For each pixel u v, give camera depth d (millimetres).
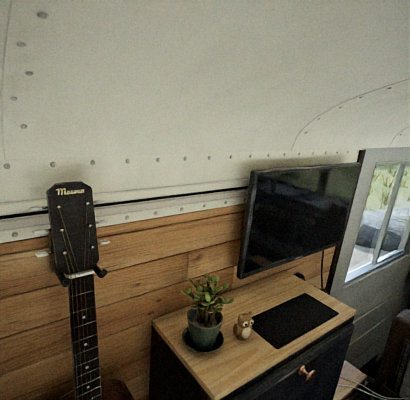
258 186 841
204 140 765
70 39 369
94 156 628
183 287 893
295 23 390
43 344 690
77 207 553
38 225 604
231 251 968
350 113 948
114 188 674
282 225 963
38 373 705
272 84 620
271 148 926
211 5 333
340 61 547
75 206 551
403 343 1208
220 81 563
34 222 595
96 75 463
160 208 761
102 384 752
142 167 698
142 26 361
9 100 466
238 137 825
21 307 635
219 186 847
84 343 597
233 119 751
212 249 915
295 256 1065
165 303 870
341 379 1249
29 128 530
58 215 535
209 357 745
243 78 568
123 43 394
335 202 1110
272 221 926
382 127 1197
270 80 599
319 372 897
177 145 728
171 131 693
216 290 717
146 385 928
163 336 810
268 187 867
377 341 2184
